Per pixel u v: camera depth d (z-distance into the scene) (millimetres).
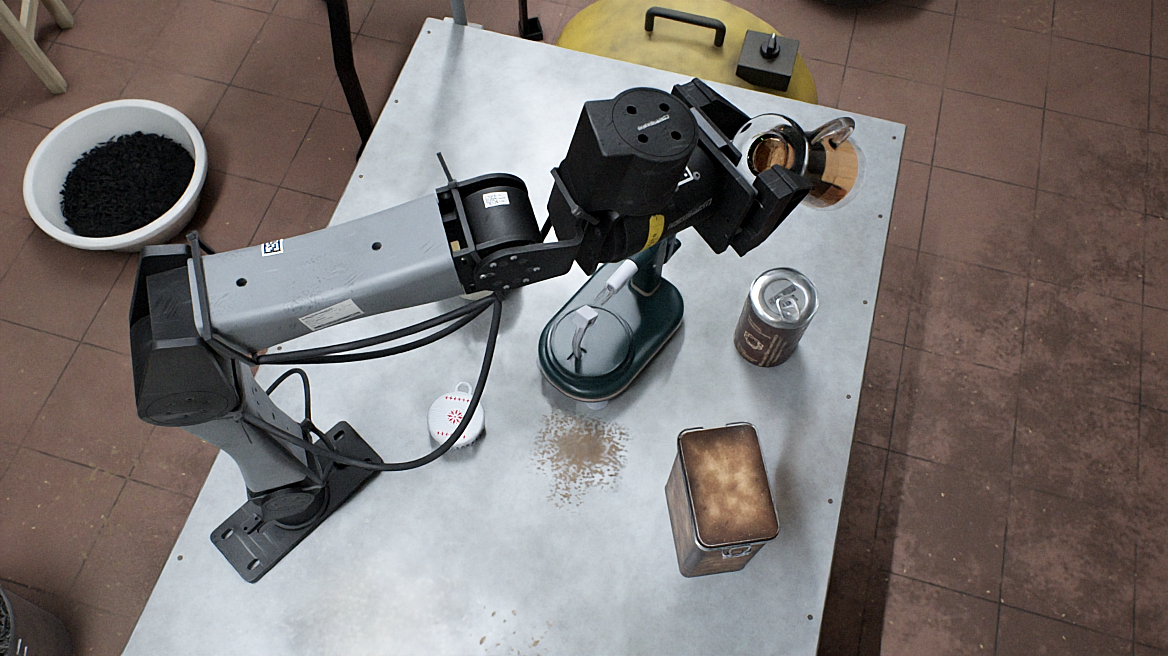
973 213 2079
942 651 1673
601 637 922
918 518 1778
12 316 1969
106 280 2007
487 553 958
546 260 590
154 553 1751
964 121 2191
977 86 2236
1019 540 1760
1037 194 2101
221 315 560
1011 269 2016
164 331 572
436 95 1219
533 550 959
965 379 1904
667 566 952
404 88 1224
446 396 1005
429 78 1232
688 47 1463
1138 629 1690
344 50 1840
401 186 1157
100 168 2058
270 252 582
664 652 916
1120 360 1922
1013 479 1812
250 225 2067
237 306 564
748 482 811
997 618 1698
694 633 924
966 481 1810
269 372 1047
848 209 1141
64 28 2318
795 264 1107
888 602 1710
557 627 926
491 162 1172
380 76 2252
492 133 1192
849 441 1011
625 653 915
